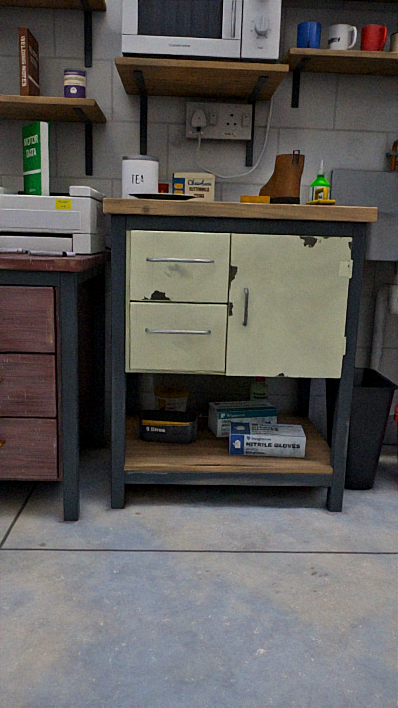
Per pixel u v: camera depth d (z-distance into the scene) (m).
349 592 1.378
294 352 1.663
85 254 1.839
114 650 1.161
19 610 1.274
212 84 1.899
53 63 2.048
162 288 1.610
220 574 1.434
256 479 1.750
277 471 1.749
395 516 1.766
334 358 1.670
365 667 1.138
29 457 1.612
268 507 1.798
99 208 1.931
